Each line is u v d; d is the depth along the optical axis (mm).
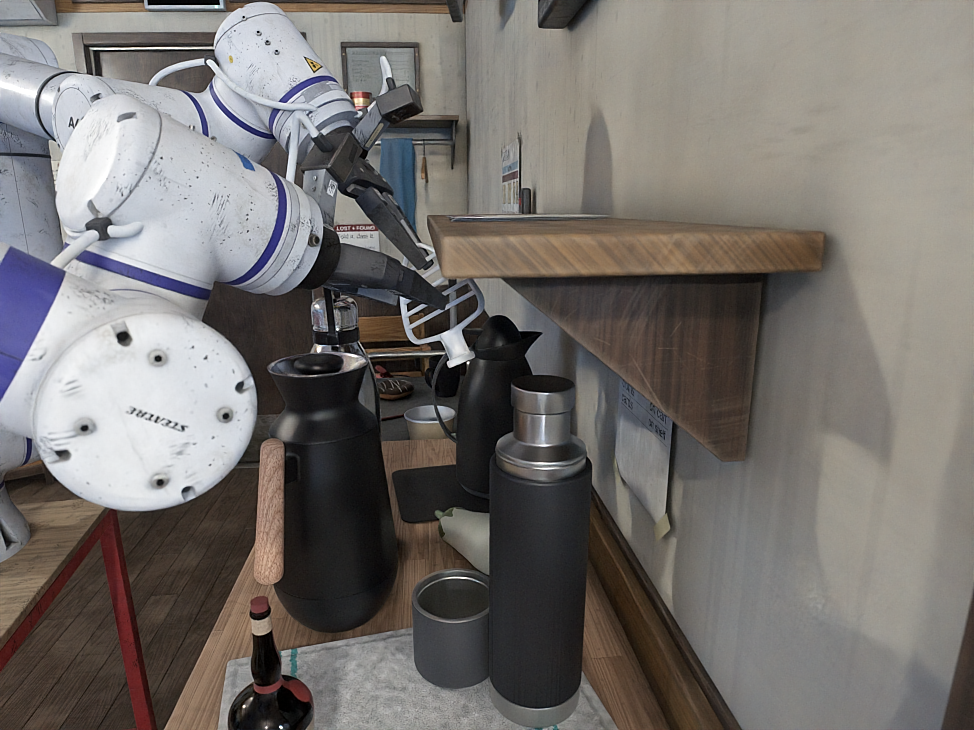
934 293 263
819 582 349
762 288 401
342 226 2894
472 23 2382
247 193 449
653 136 579
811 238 324
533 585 489
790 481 376
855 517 318
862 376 310
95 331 276
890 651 294
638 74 612
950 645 259
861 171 305
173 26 2629
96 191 382
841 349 325
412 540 840
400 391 1651
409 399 1665
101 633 1918
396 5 2693
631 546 684
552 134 1019
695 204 495
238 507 2742
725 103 440
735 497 445
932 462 267
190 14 2624
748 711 433
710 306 391
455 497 957
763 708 413
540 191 1139
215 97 725
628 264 319
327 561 602
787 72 363
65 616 1998
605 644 635
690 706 483
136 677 1337
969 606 242
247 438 322
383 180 764
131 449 288
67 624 1959
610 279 381
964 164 245
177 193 406
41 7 2461
